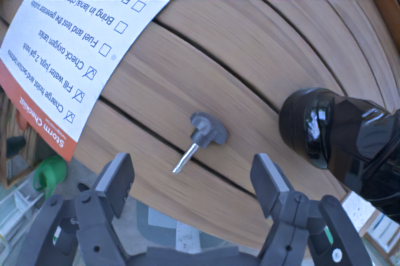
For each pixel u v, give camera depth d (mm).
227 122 137
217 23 113
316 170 160
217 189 154
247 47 120
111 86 120
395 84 138
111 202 71
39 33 92
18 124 600
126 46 111
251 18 113
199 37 116
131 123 132
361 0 97
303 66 127
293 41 120
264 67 126
